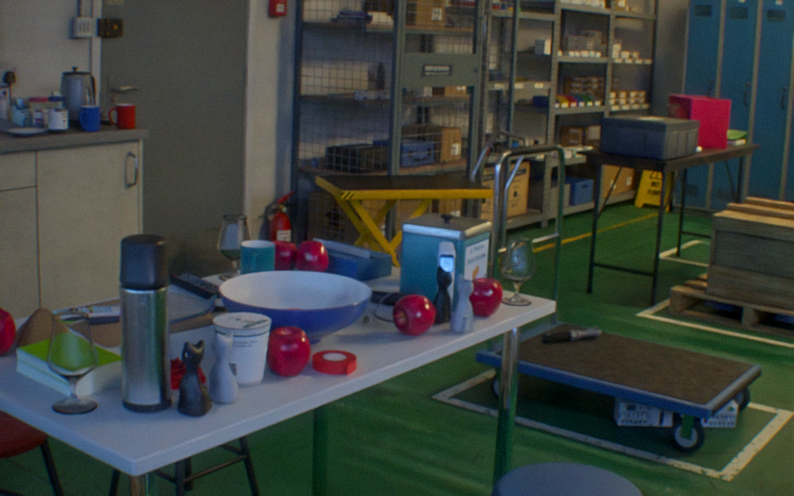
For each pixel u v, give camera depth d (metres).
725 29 7.641
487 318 2.135
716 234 4.902
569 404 3.761
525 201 7.184
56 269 3.825
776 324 4.949
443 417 3.587
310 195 5.715
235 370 1.649
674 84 8.425
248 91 5.284
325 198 5.559
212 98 5.103
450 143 6.197
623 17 8.521
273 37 5.383
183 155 5.007
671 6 8.335
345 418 3.535
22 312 3.722
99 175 3.928
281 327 1.743
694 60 7.832
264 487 2.959
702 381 3.479
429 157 6.016
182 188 5.037
